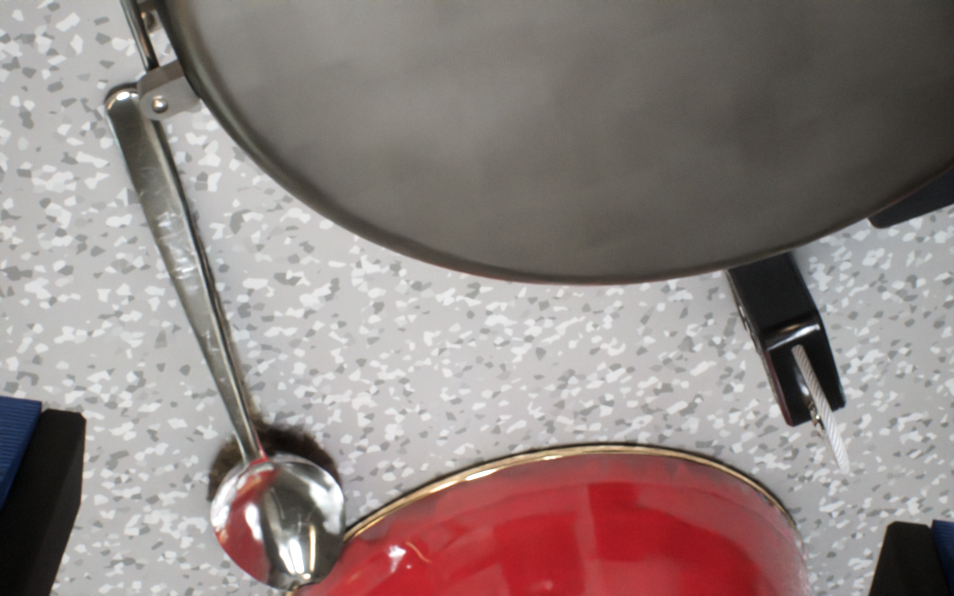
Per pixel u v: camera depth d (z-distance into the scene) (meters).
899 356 0.476
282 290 0.422
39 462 0.085
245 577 0.480
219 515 0.452
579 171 0.280
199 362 0.431
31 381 0.425
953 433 0.500
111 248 0.405
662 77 0.272
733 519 0.479
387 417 0.454
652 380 0.464
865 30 0.274
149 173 0.391
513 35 0.262
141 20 0.259
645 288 0.444
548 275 0.292
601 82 0.270
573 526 0.461
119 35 0.372
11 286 0.406
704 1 0.265
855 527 0.517
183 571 0.474
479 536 0.461
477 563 0.458
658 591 0.459
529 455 0.469
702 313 0.453
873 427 0.491
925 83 0.282
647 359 0.459
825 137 0.285
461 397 0.455
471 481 0.467
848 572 0.529
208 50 0.254
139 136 0.385
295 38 0.256
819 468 0.498
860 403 0.484
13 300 0.409
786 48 0.273
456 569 0.459
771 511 0.494
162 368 0.430
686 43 0.269
